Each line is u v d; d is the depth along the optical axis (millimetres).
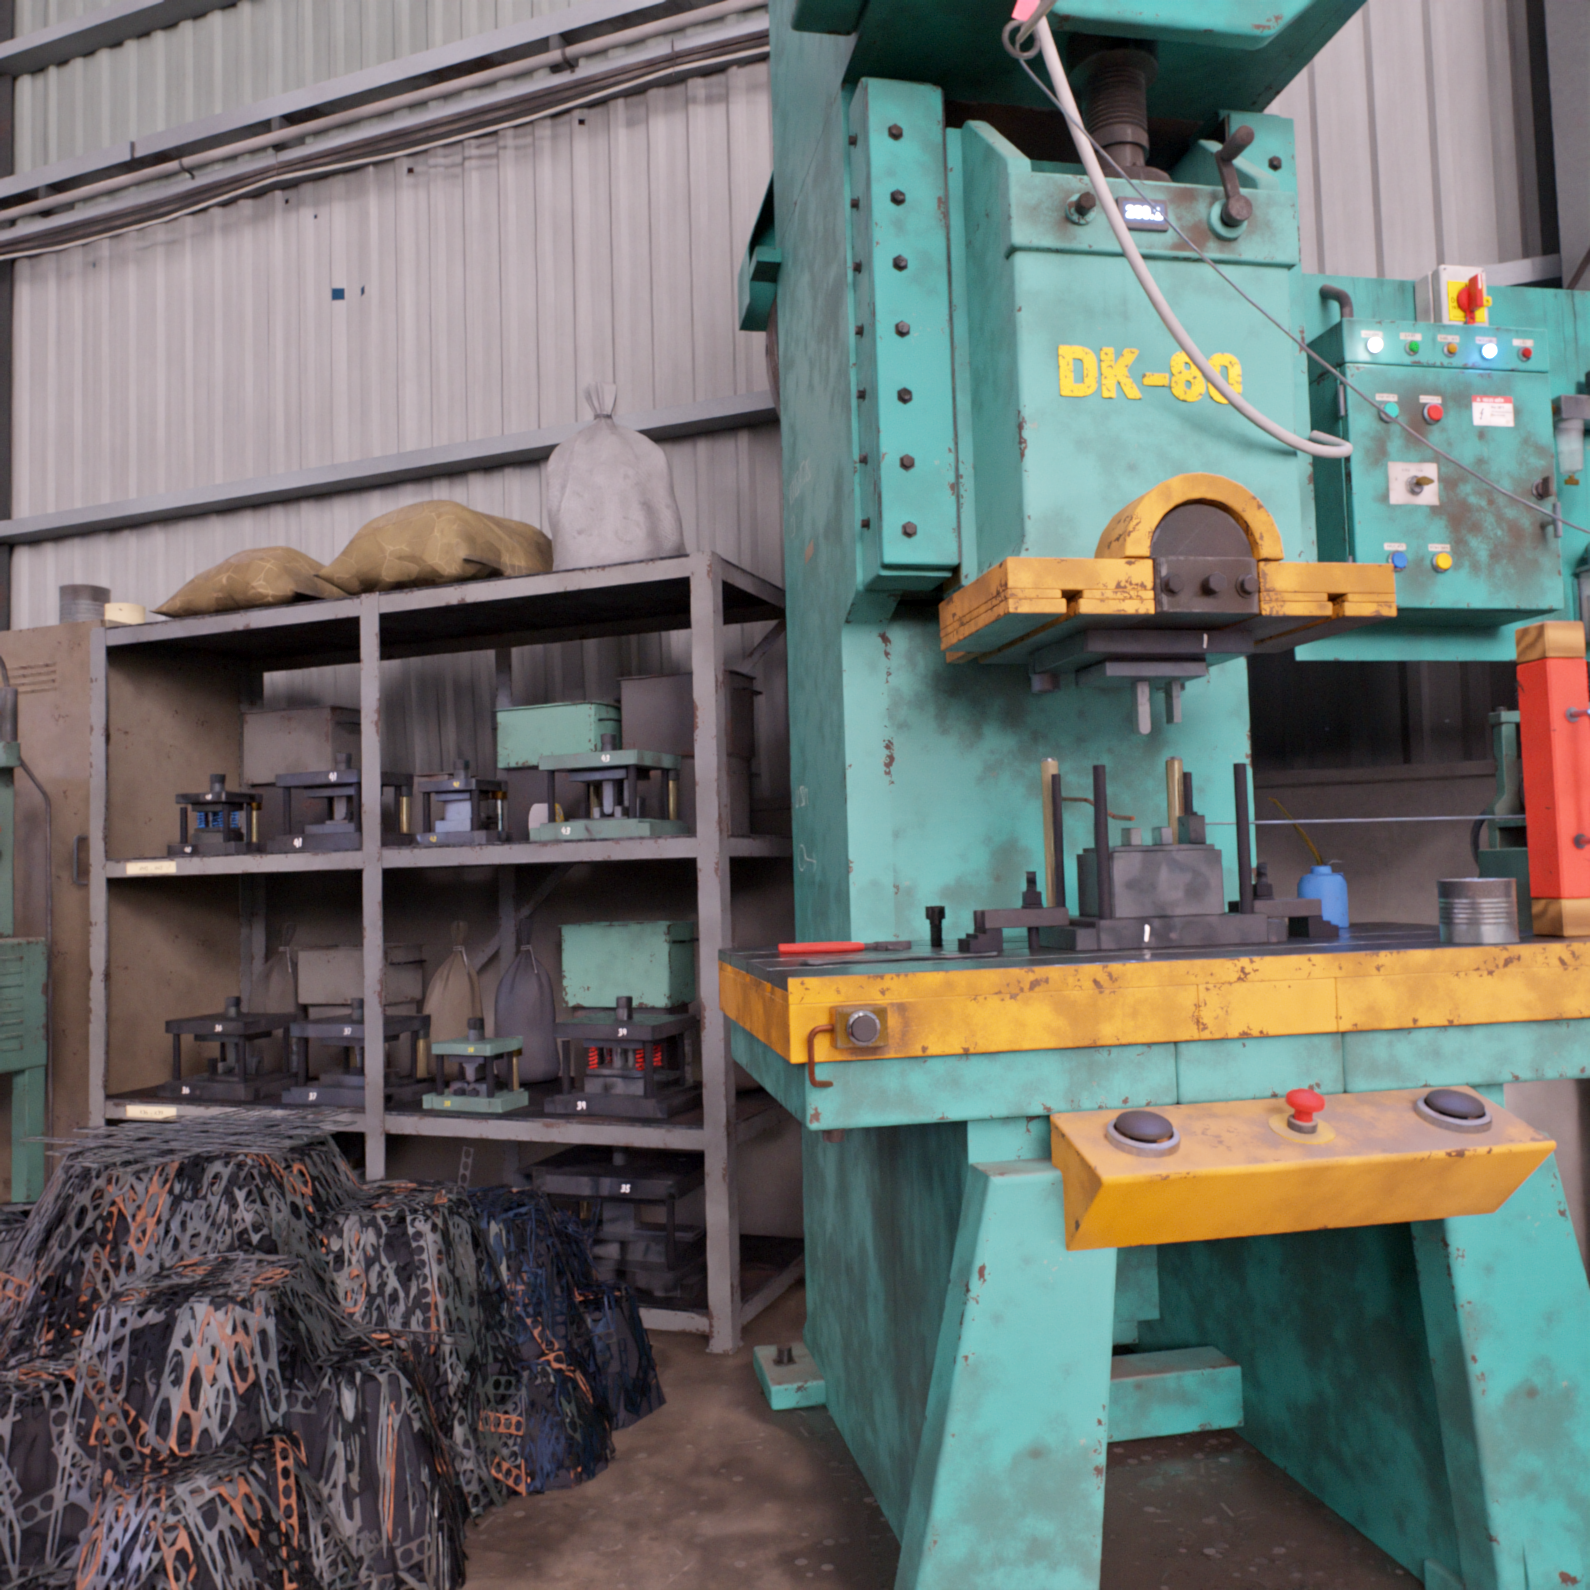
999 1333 1446
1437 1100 1514
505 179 3881
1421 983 1591
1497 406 2152
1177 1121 1498
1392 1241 1781
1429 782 2829
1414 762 2965
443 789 3001
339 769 3211
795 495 2485
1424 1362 1720
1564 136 2687
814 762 2356
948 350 1937
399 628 3420
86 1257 1951
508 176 3879
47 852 3205
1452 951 1601
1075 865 2179
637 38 3578
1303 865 2913
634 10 3615
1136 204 1775
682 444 3645
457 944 3400
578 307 3770
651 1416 2335
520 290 3862
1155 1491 2003
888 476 1907
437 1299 2063
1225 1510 1938
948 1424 1432
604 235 3767
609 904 3537
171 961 3556
